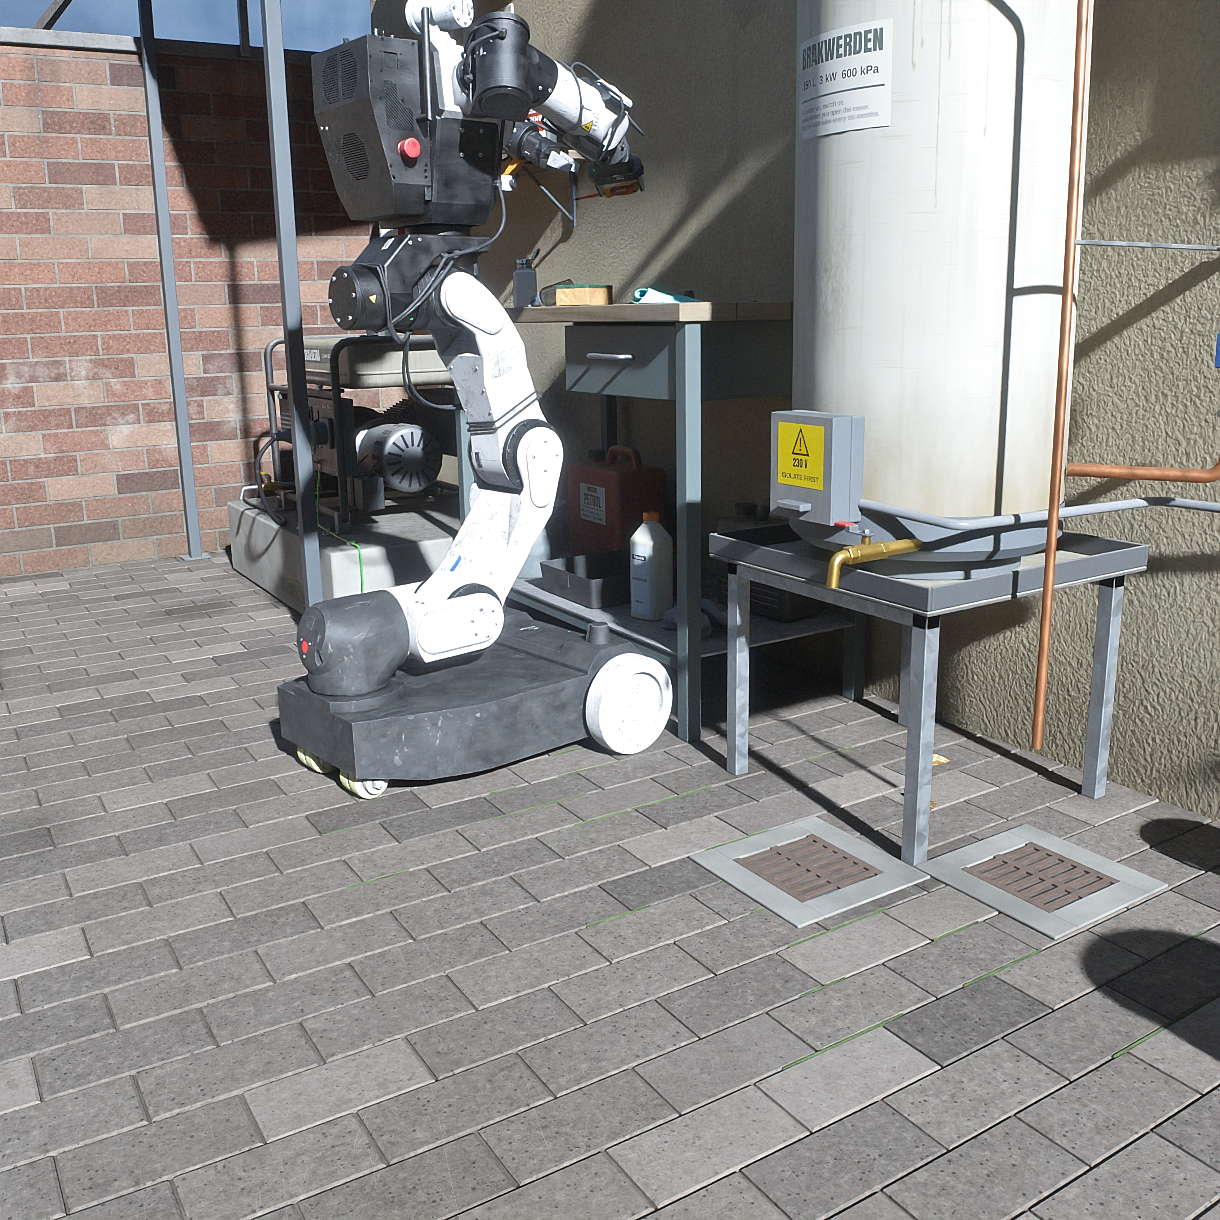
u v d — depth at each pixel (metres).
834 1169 1.182
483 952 1.610
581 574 2.987
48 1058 1.379
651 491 3.091
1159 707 2.032
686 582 2.306
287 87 4.251
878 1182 1.162
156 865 1.880
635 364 2.360
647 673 2.323
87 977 1.554
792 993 1.497
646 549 2.587
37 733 2.499
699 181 2.934
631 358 2.357
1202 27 1.786
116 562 4.258
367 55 1.897
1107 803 2.047
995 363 1.748
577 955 1.598
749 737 2.407
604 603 2.745
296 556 3.401
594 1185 1.167
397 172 1.970
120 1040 1.416
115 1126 1.260
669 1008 1.472
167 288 4.085
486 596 2.260
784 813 2.040
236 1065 1.367
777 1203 1.139
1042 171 1.701
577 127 2.052
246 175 4.237
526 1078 1.338
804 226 1.869
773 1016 1.452
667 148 3.028
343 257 4.488
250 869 1.863
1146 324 1.949
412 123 2.028
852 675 2.608
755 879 1.792
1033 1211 1.118
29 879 1.840
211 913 1.725
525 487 2.285
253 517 3.764
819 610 2.636
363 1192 1.162
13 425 3.985
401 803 2.111
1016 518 1.765
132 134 4.005
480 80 1.890
